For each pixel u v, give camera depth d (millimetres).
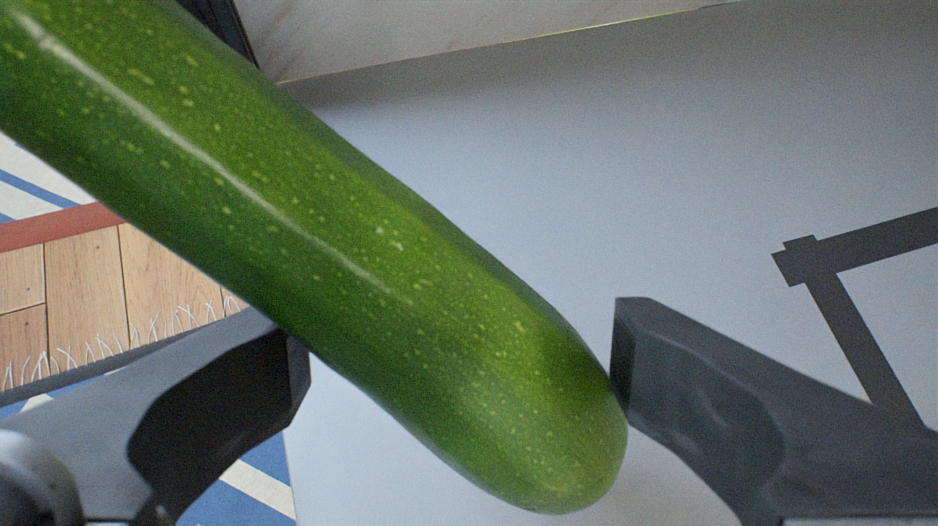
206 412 107
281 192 97
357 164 111
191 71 89
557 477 135
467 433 124
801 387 99
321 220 101
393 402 121
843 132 470
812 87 490
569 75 477
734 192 438
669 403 120
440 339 113
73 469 76
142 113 84
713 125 464
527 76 473
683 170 443
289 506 953
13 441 62
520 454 128
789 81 491
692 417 114
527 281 395
